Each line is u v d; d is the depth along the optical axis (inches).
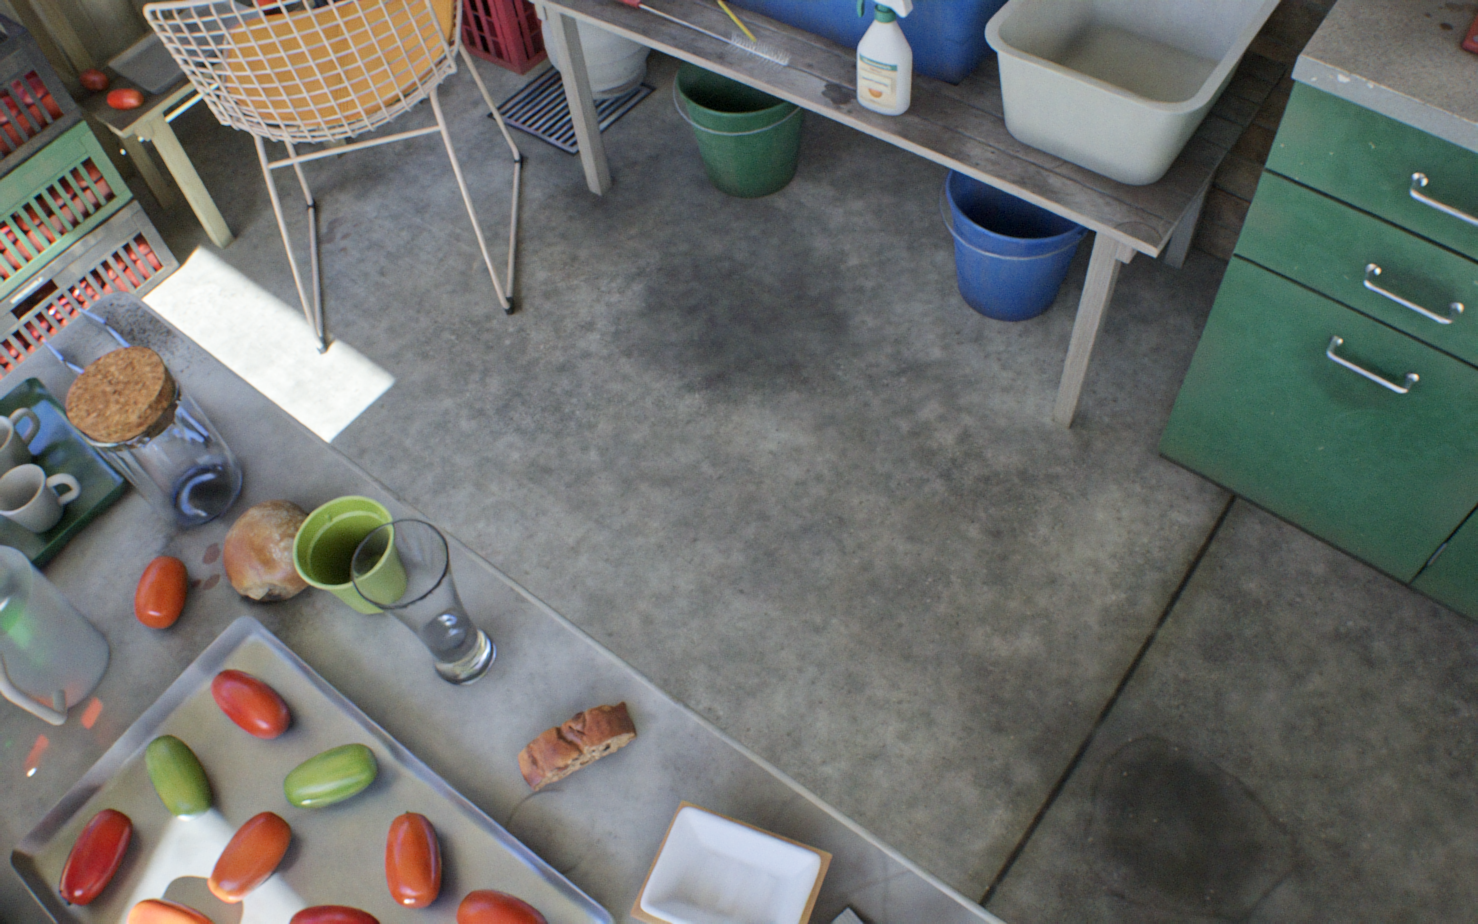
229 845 32.81
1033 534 72.70
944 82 69.42
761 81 70.84
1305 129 47.80
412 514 41.36
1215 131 65.09
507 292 88.40
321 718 36.79
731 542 74.27
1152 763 63.25
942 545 72.82
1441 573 61.31
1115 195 62.49
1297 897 57.94
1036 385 79.60
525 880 33.20
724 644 70.08
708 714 67.49
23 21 86.98
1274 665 65.92
